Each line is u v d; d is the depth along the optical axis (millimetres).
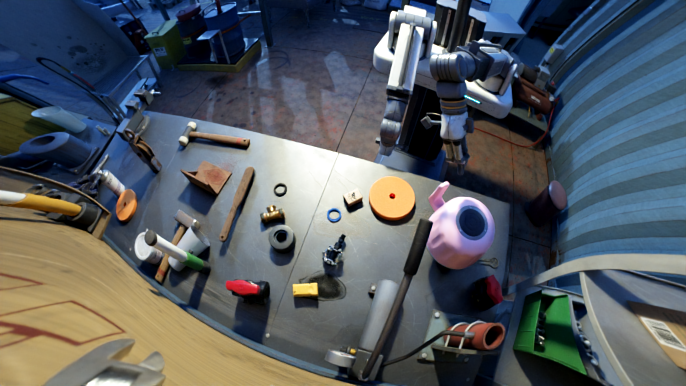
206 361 280
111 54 2013
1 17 1587
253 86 2439
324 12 3210
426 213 844
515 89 1763
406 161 1694
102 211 610
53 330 185
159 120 1079
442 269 758
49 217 546
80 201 582
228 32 2236
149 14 4371
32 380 147
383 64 951
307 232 821
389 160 1698
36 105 1823
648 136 1071
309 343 666
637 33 1298
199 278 747
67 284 259
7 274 257
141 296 387
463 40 898
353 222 835
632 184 1059
